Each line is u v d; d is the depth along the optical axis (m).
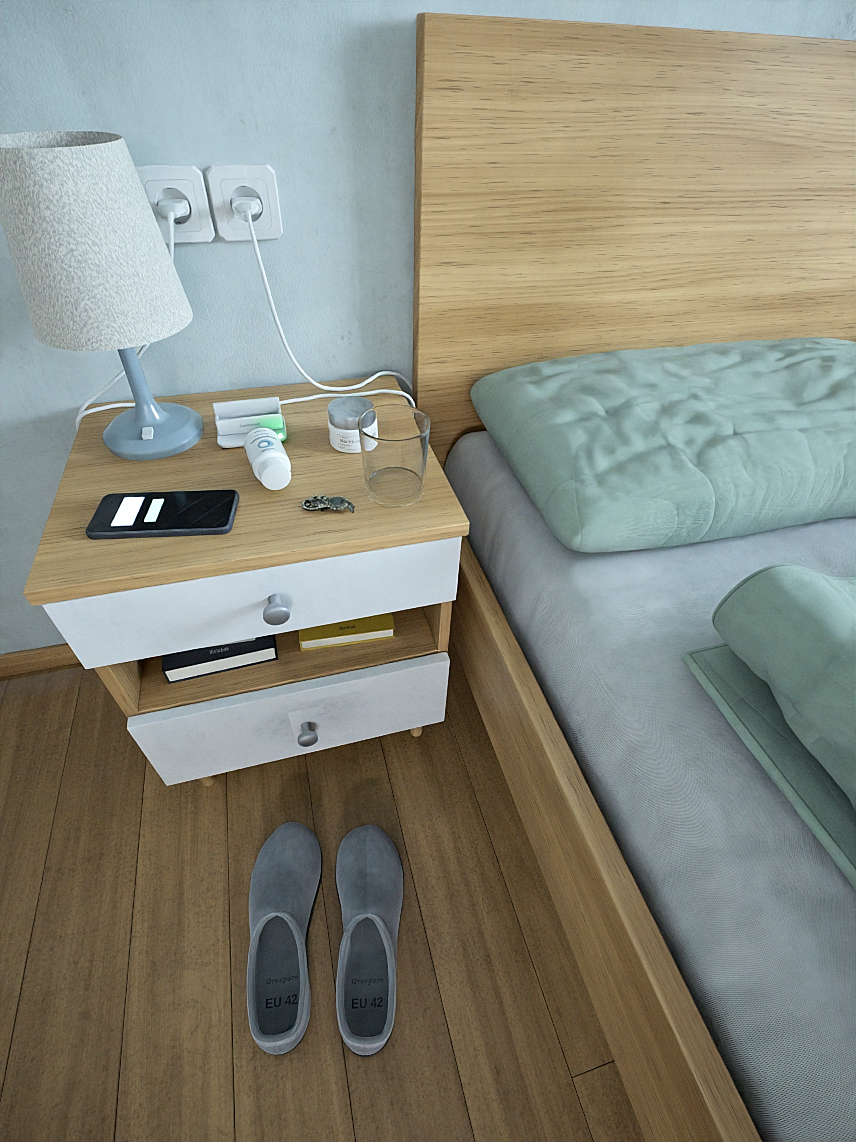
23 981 0.754
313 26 0.598
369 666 0.798
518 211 0.743
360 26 0.608
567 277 0.824
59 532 0.591
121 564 0.559
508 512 0.774
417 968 0.782
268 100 0.630
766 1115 0.410
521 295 0.824
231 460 0.699
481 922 0.825
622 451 0.645
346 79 0.636
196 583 0.580
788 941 0.405
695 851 0.470
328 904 0.836
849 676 0.399
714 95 0.710
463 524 0.624
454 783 0.979
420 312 0.801
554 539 0.713
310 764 0.996
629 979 0.493
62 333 0.563
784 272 0.919
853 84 0.745
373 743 1.029
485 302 0.817
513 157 0.698
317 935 0.807
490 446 0.872
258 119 0.639
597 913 0.538
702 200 0.799
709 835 0.464
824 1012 0.377
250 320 0.787
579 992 0.767
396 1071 0.702
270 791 0.958
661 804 0.503
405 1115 0.673
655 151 0.737
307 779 0.975
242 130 0.642
